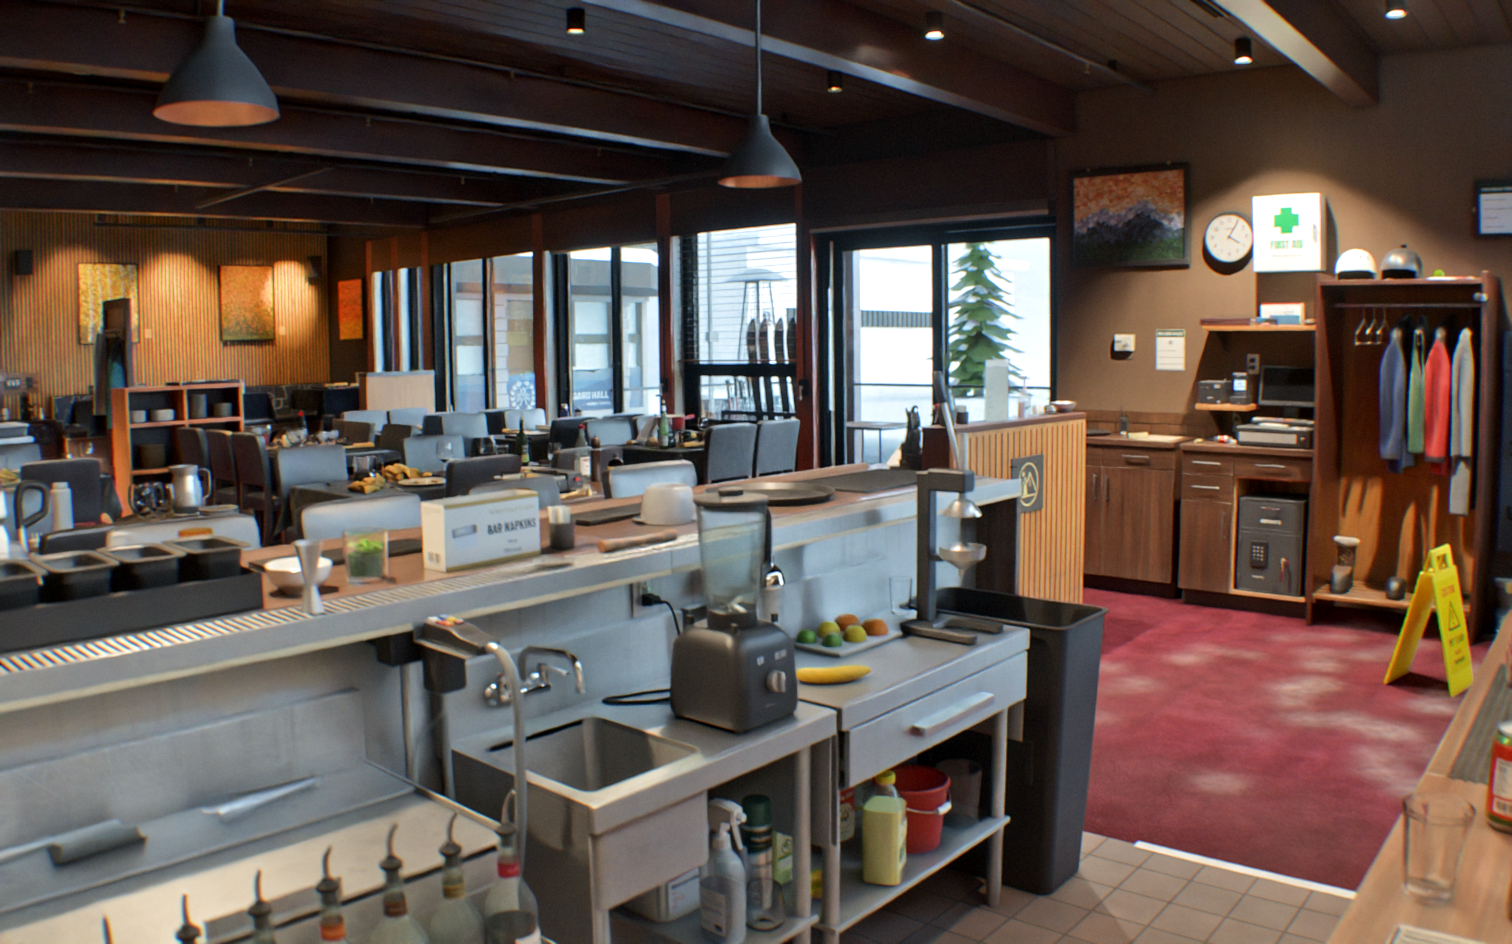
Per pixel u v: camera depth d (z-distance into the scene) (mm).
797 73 6612
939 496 3086
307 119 6966
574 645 2285
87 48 4578
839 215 8159
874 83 6878
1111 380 6993
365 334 12835
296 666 1857
